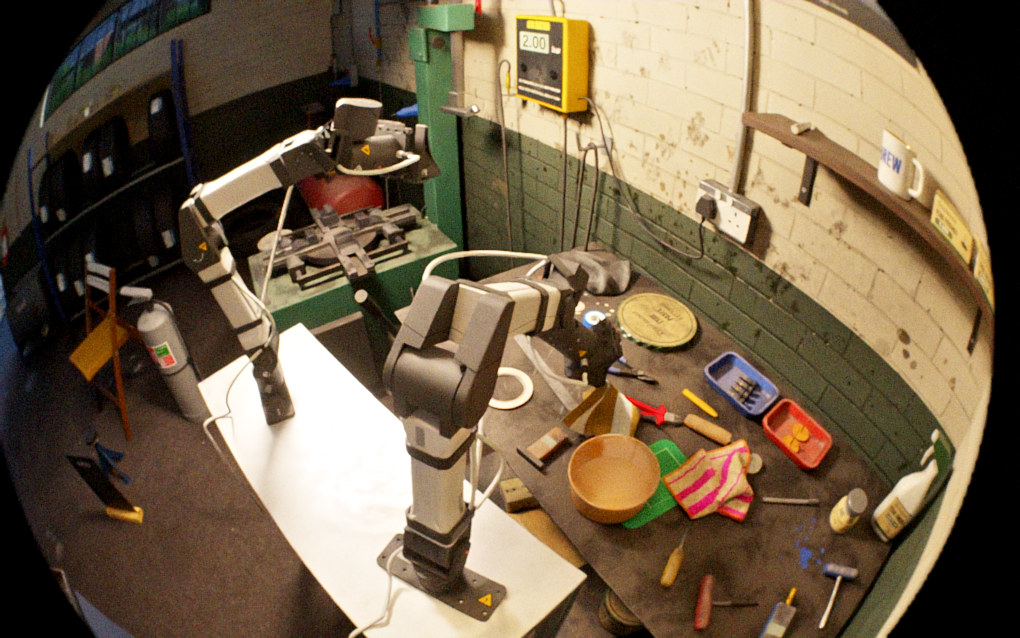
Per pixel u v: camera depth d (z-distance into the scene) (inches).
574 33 41.38
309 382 38.70
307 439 34.08
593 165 51.36
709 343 41.39
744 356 39.84
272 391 36.61
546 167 59.16
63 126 73.51
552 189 59.91
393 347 18.07
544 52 45.10
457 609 23.95
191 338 98.28
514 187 67.57
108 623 21.16
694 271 44.06
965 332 16.14
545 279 28.41
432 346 18.38
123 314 107.23
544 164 59.28
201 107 110.02
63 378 85.24
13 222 68.83
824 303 31.18
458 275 80.00
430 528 21.32
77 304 94.83
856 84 19.96
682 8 31.00
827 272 30.02
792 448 31.02
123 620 39.86
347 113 25.77
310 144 25.23
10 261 74.49
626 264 49.10
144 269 125.61
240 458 32.28
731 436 33.13
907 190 17.15
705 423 33.11
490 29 56.43
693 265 43.91
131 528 57.30
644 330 42.05
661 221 45.64
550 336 28.27
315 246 71.75
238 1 94.47
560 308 25.28
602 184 51.34
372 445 33.82
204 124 113.98
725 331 42.84
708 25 29.80
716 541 26.44
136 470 67.76
